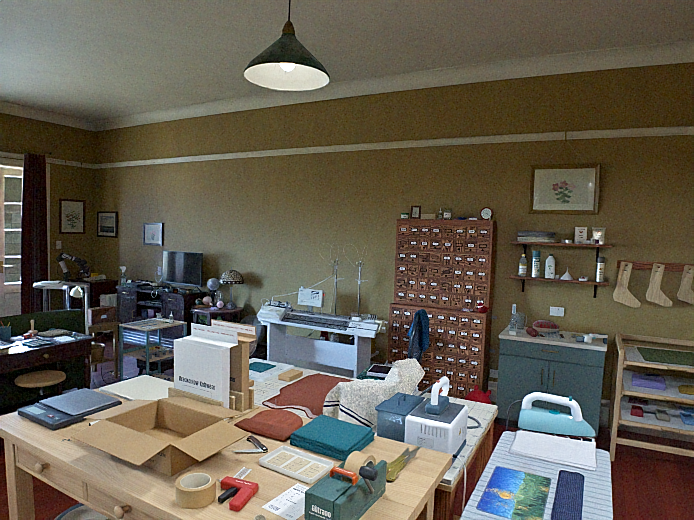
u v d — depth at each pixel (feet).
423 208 15.280
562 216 13.295
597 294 12.931
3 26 11.652
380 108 15.864
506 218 14.045
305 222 17.480
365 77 15.521
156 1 10.425
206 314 17.947
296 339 16.558
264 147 18.261
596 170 12.732
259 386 7.899
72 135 22.332
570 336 12.662
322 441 4.837
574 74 12.973
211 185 19.663
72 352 11.435
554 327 12.907
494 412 7.099
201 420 5.037
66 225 22.327
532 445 5.283
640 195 12.327
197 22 11.543
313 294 16.301
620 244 12.609
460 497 9.269
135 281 22.260
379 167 15.968
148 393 6.315
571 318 13.279
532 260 13.391
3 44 12.878
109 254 23.157
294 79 6.505
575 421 5.653
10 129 19.789
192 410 5.094
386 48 12.964
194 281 19.494
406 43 12.560
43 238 20.968
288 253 17.900
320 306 16.132
